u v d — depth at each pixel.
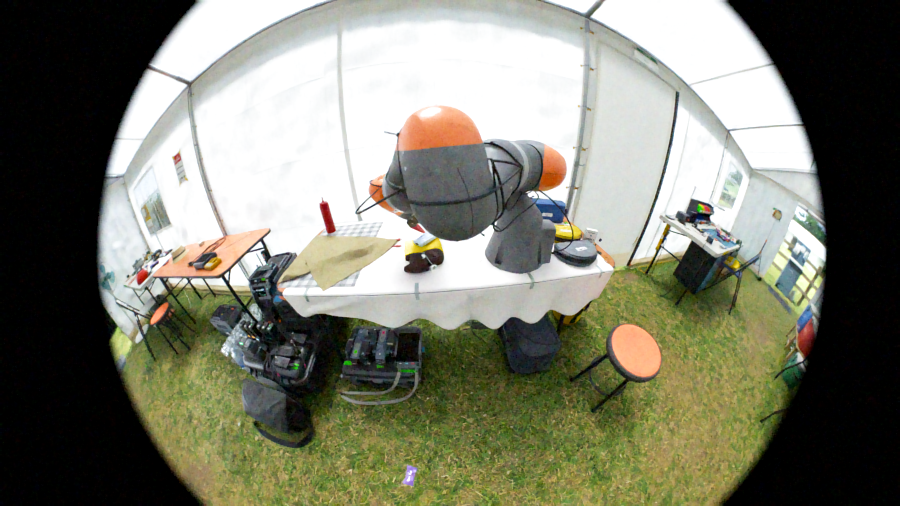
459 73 0.821
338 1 0.426
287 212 1.095
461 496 0.480
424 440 0.721
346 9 0.476
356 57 0.680
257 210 1.025
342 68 0.696
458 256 0.792
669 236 1.739
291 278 0.633
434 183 0.244
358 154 0.996
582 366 1.027
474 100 0.917
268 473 0.326
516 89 0.896
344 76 0.727
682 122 0.949
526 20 0.636
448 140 0.227
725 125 0.870
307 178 1.006
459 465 0.611
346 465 0.538
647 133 1.043
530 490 0.479
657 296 1.459
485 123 1.001
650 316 1.273
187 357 0.587
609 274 0.723
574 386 0.919
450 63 0.786
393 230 0.982
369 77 0.765
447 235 0.292
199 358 0.652
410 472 0.569
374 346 0.938
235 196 0.915
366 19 0.552
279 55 0.520
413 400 0.906
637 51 0.654
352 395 0.881
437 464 0.618
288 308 0.833
